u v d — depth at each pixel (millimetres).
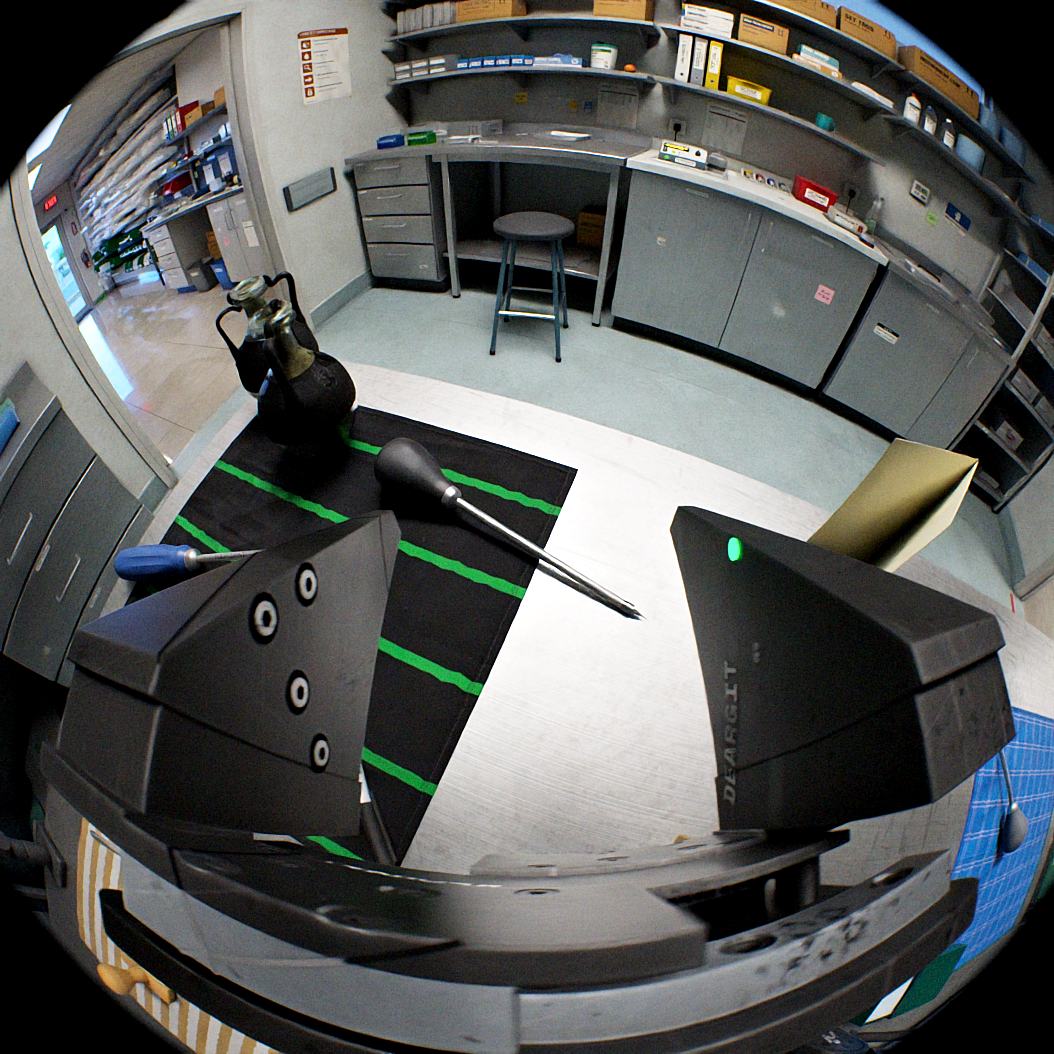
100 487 684
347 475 310
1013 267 711
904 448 155
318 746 65
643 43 902
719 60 779
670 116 1294
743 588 77
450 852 183
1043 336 620
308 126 1113
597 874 53
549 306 2083
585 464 321
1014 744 165
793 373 1688
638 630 255
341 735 76
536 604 263
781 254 1258
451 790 203
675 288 1623
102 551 728
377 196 1631
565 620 258
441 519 291
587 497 305
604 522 295
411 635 248
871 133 793
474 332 1933
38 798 369
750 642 73
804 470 1544
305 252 1632
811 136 1029
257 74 629
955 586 268
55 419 477
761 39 571
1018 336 989
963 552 1352
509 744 218
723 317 1637
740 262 1381
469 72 1148
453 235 1782
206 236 2374
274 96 812
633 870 53
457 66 1151
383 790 198
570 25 892
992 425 1247
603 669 242
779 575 63
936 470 167
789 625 59
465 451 324
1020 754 155
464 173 1716
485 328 1953
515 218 1379
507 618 256
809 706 51
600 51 951
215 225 1875
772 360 1693
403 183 1540
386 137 1428
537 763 213
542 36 1018
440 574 270
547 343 1890
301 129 1094
